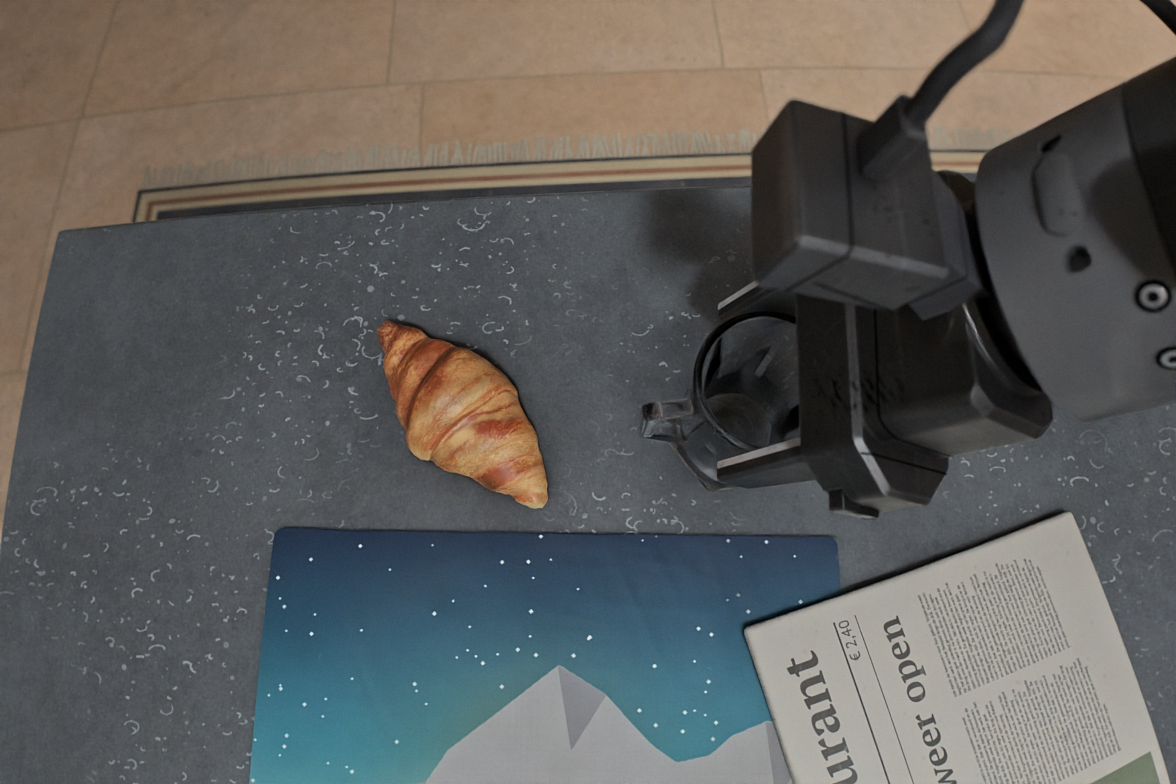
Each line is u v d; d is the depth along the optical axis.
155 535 0.373
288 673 0.350
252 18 1.484
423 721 0.344
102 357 0.405
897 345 0.213
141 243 0.429
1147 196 0.142
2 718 0.340
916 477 0.228
